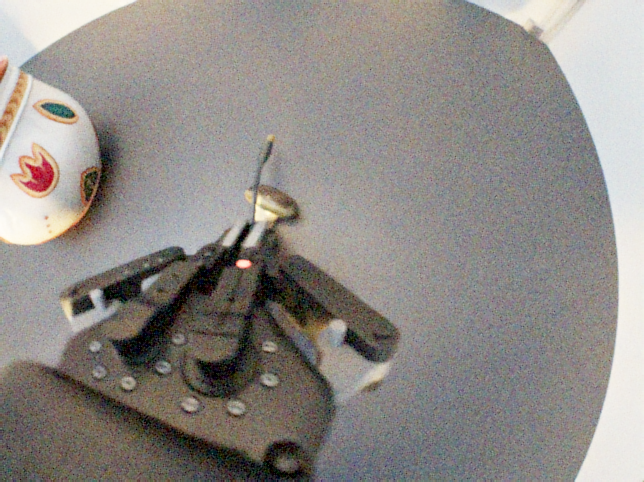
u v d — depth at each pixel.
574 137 0.218
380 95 0.206
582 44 0.183
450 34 0.235
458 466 0.147
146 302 0.058
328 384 0.054
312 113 0.200
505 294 0.178
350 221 0.184
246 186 0.186
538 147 0.208
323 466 0.148
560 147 0.212
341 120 0.199
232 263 0.116
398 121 0.202
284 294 0.100
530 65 0.239
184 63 0.211
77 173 0.135
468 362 0.167
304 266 0.097
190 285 0.075
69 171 0.126
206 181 0.186
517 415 0.156
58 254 0.169
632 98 0.128
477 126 0.206
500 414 0.157
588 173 0.209
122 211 0.179
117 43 0.223
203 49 0.215
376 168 0.192
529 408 0.157
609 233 0.195
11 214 0.088
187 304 0.071
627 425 0.095
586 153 0.215
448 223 0.186
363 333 0.066
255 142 0.193
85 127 0.138
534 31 0.251
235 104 0.200
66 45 0.234
